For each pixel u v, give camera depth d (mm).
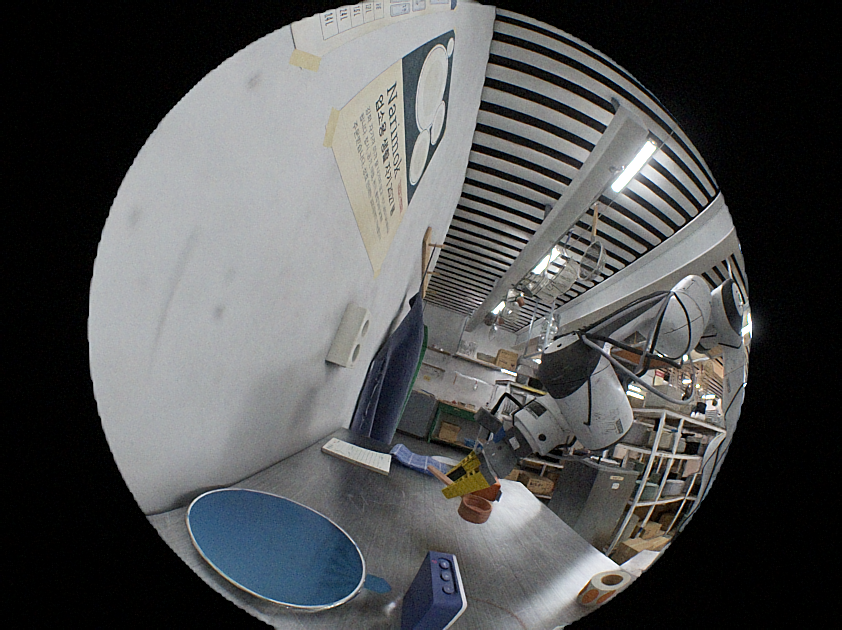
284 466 371
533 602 165
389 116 349
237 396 246
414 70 334
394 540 279
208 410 201
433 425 4897
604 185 1033
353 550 206
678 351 302
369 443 706
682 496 1230
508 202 2131
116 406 83
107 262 62
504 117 1334
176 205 111
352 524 286
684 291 307
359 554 203
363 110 274
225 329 205
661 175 1070
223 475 234
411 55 290
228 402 232
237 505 191
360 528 283
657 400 1567
